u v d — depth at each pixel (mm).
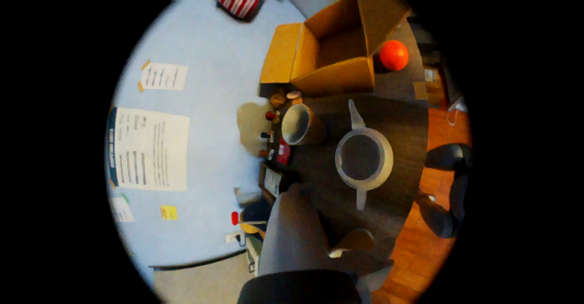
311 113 224
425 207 218
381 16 54
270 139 497
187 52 211
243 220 397
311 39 275
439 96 253
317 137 266
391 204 160
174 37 145
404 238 490
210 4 161
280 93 420
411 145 136
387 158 129
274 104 473
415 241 402
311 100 346
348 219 231
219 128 390
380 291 455
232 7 197
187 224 334
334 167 277
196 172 353
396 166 160
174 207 290
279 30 258
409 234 465
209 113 348
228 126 415
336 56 260
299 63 269
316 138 266
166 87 203
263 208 501
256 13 311
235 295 280
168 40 133
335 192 269
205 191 389
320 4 367
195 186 355
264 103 506
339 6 139
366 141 208
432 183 389
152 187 218
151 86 157
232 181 476
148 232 183
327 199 285
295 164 393
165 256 227
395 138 163
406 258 412
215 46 274
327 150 296
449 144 114
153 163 219
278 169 472
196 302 156
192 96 284
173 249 268
